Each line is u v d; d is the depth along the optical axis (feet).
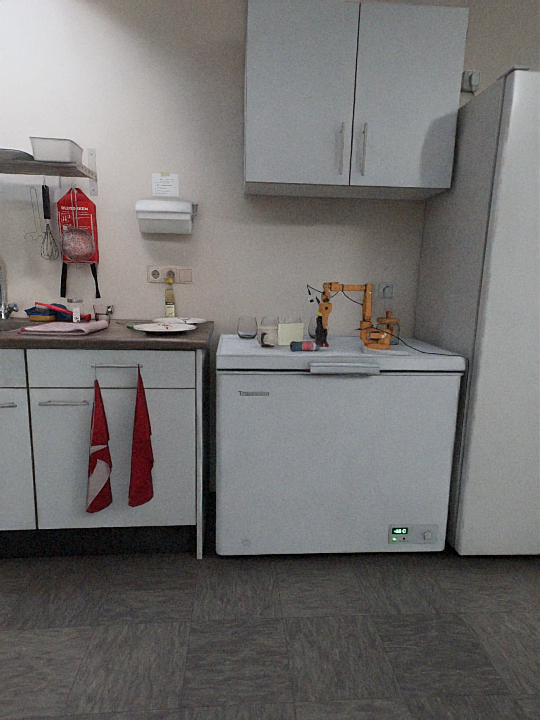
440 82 6.074
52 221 7.041
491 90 5.533
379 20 5.887
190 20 6.691
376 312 7.674
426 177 6.279
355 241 7.433
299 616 5.197
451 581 5.866
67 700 4.173
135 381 5.647
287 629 5.008
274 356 5.572
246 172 6.093
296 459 5.880
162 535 6.230
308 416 5.787
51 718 4.013
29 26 6.562
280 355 5.576
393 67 5.998
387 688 4.352
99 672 4.451
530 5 6.999
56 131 6.822
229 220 7.228
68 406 5.642
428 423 5.924
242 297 7.462
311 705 4.162
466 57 7.059
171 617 5.142
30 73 6.665
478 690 4.371
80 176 6.811
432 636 4.979
